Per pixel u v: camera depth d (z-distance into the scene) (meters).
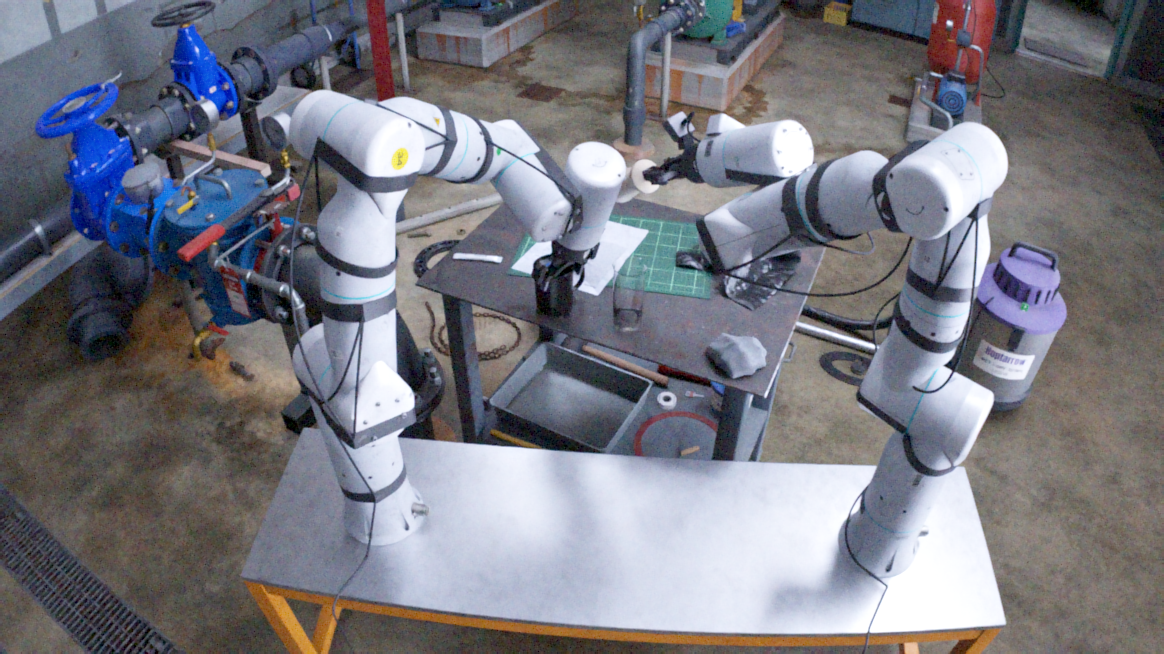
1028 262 2.034
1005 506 1.996
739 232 1.113
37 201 3.129
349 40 4.648
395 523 1.338
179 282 2.391
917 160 0.805
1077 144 4.031
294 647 1.451
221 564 1.899
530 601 1.255
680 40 4.122
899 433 1.177
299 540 1.346
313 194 3.468
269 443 2.258
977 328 2.144
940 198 0.786
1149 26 4.659
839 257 3.010
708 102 4.103
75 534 1.931
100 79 3.263
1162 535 1.836
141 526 1.979
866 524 1.243
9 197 2.966
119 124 2.656
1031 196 3.464
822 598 1.236
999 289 2.078
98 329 2.411
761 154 1.155
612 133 3.900
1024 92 4.675
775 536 1.348
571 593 1.268
